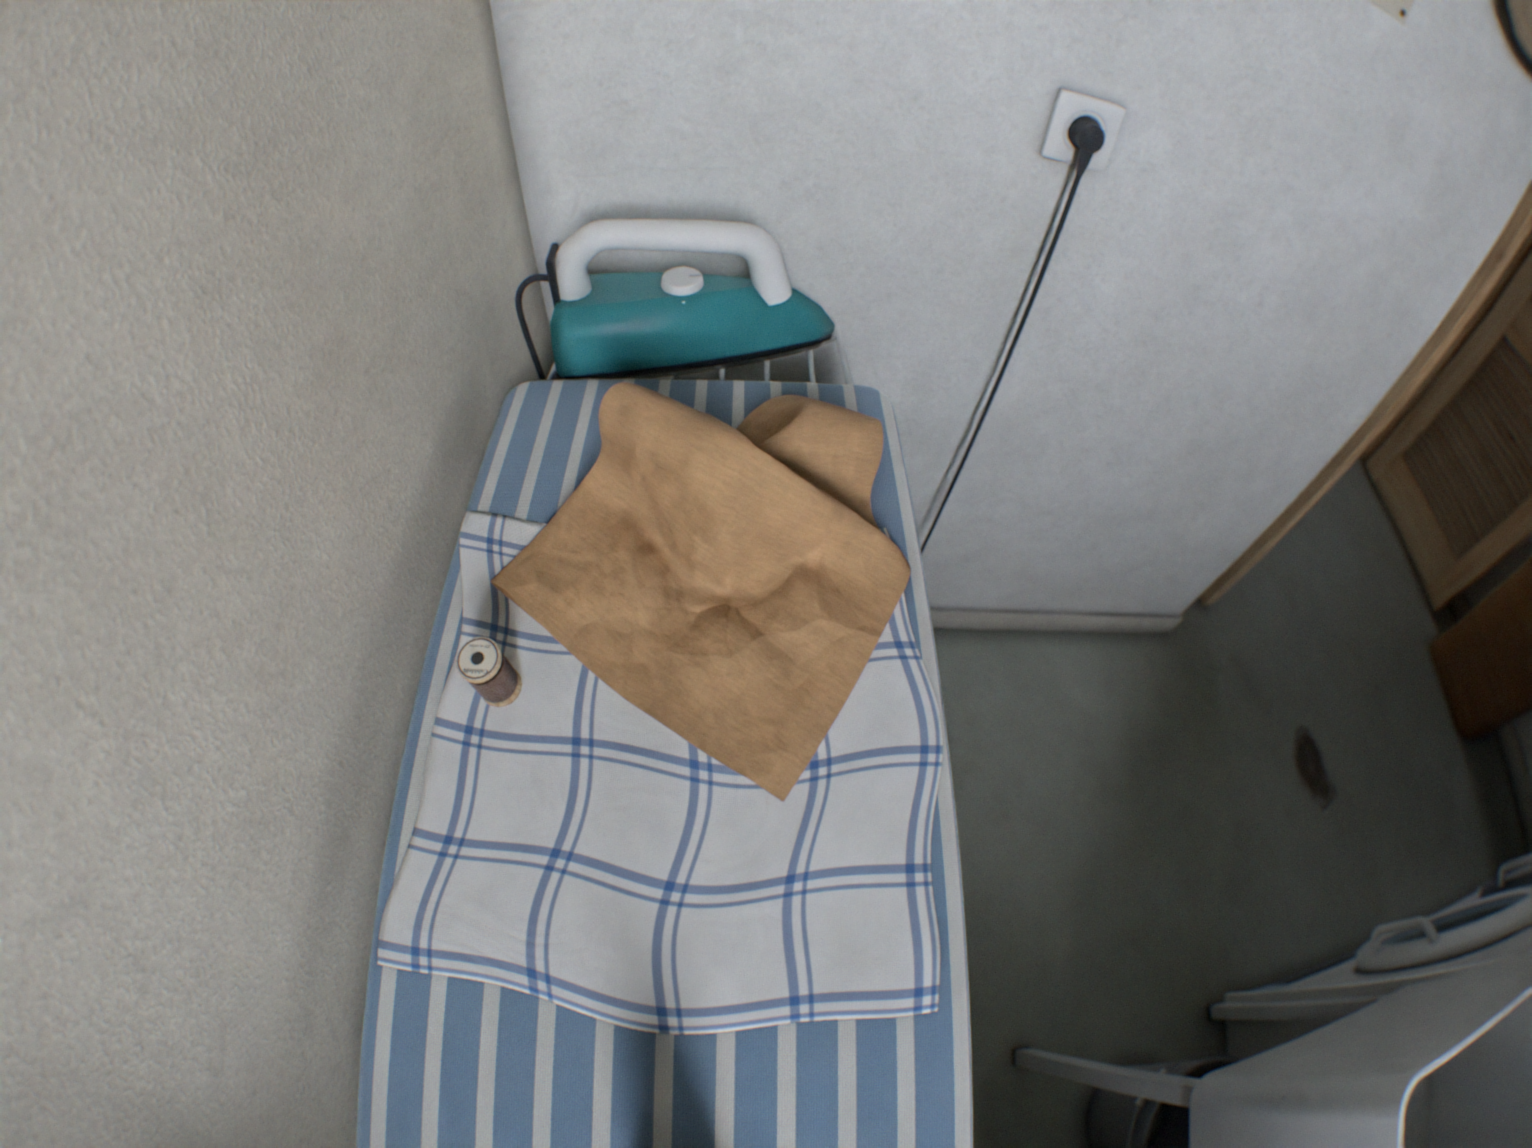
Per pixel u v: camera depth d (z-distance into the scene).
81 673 0.172
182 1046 0.185
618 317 0.567
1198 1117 0.450
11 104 0.091
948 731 1.308
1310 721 1.295
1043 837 1.176
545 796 0.377
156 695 0.216
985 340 0.787
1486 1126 0.248
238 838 0.265
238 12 0.184
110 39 0.121
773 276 0.567
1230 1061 0.680
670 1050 0.297
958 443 0.955
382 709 0.437
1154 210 0.589
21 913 0.120
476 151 0.501
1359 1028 0.413
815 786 0.387
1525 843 0.981
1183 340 0.738
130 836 0.188
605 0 0.455
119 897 0.174
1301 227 0.551
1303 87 0.409
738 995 0.316
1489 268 0.532
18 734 0.136
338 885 0.357
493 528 0.488
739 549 0.446
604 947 0.329
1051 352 0.790
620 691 0.416
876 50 0.492
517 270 0.657
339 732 0.377
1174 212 0.585
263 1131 0.218
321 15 0.245
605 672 0.422
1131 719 1.318
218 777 0.255
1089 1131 0.810
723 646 0.428
